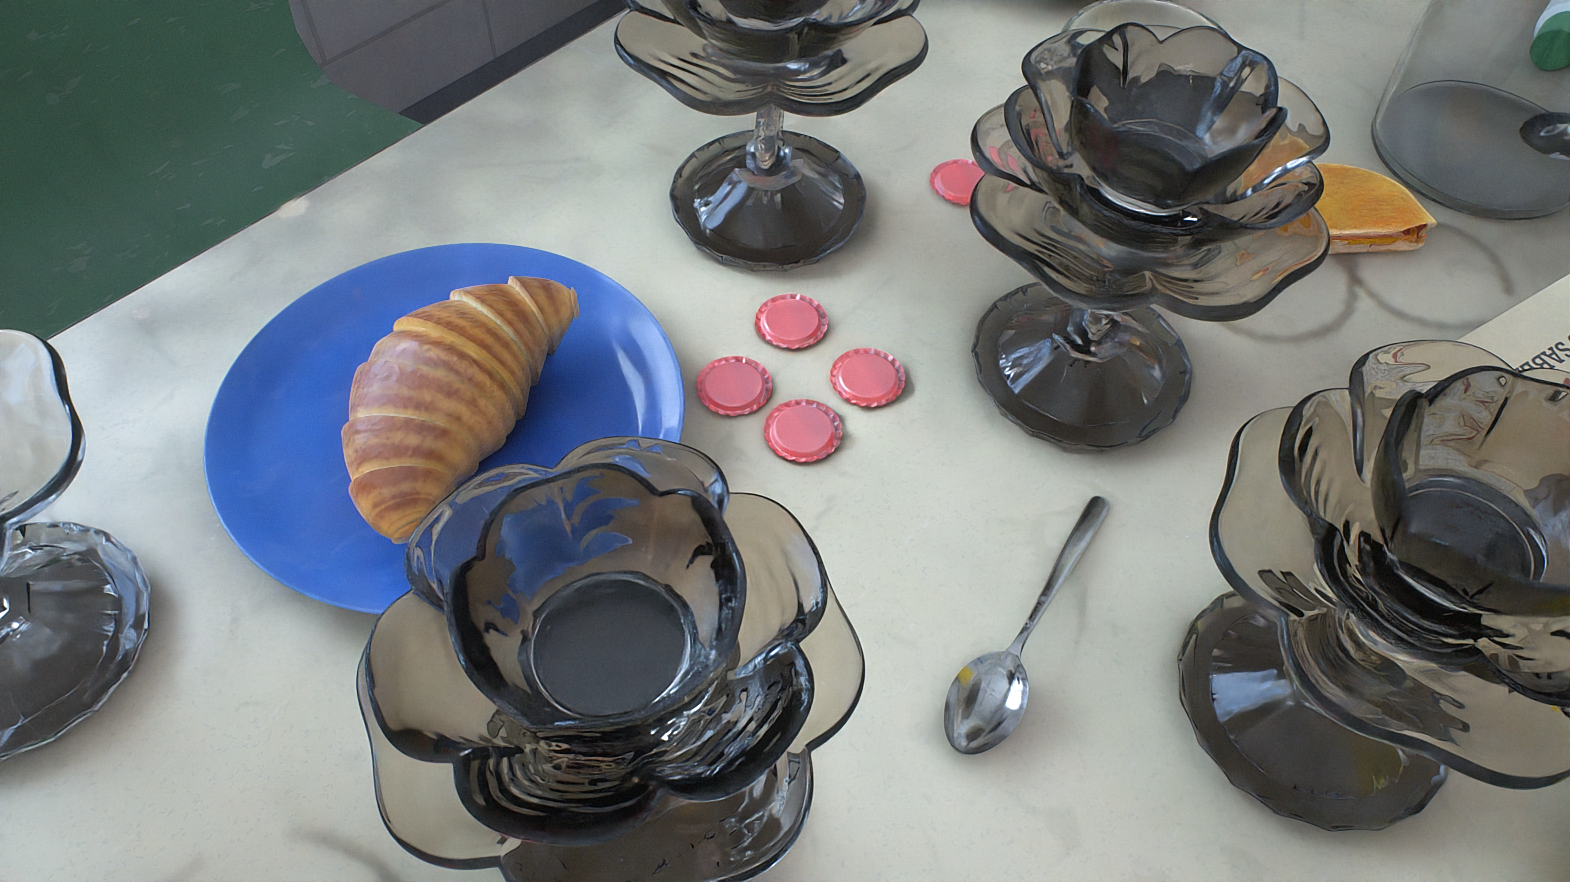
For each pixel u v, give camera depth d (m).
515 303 0.500
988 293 0.580
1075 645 0.470
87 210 0.951
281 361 0.524
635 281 0.578
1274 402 0.545
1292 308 0.579
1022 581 0.486
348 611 0.469
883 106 0.660
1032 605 0.480
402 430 0.456
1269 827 0.430
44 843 0.415
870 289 0.579
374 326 0.543
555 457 0.508
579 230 0.597
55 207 0.936
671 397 0.513
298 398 0.518
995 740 0.438
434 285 0.556
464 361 0.471
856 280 0.582
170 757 0.433
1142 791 0.436
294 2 1.436
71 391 0.528
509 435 0.514
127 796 0.425
